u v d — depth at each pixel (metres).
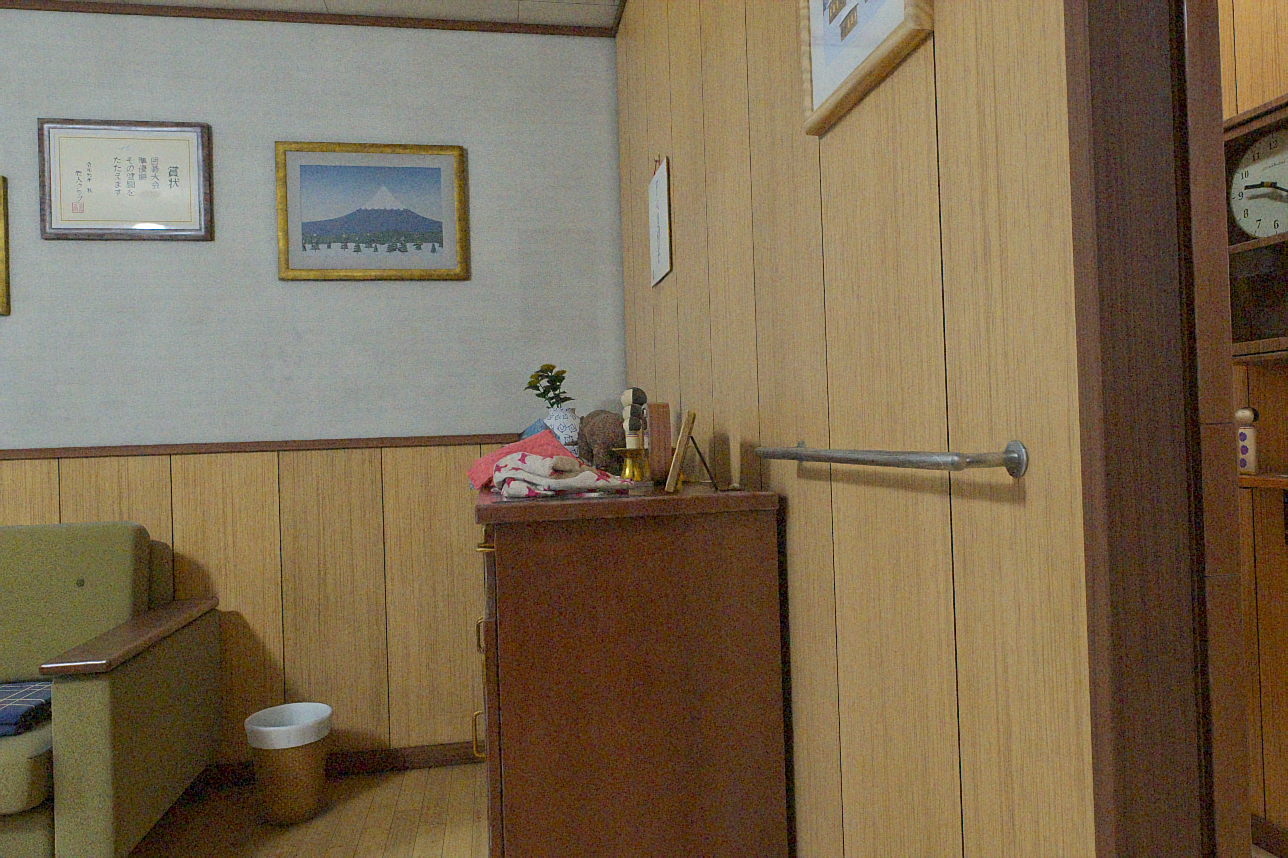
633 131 2.699
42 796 1.909
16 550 2.378
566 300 2.960
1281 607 2.075
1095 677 0.661
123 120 2.707
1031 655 0.761
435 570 2.871
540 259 2.947
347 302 2.836
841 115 1.127
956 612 0.883
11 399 2.661
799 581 1.340
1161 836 0.650
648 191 2.433
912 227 0.950
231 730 2.754
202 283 2.760
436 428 2.879
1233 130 2.002
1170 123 0.661
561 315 2.956
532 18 2.905
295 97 2.818
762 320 1.482
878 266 1.035
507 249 2.928
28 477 2.665
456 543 2.884
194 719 2.444
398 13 2.842
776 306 1.407
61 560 2.395
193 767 2.424
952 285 0.872
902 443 0.989
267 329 2.792
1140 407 0.653
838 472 1.175
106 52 2.722
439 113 2.896
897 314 0.991
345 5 2.779
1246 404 2.154
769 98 1.410
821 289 1.215
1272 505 2.090
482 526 2.900
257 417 2.782
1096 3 0.652
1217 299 0.668
